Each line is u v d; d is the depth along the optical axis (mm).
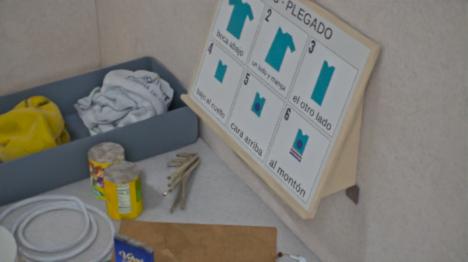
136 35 2265
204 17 1878
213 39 1703
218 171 1972
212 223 1823
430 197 1357
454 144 1269
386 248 1511
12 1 2335
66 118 2144
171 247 1757
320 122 1446
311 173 1462
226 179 1948
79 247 1762
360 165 1506
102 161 1835
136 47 2291
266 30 1567
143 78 2032
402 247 1466
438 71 1253
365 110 1444
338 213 1620
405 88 1332
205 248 1758
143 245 1512
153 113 2008
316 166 1452
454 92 1236
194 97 1754
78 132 2093
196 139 2059
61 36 2465
